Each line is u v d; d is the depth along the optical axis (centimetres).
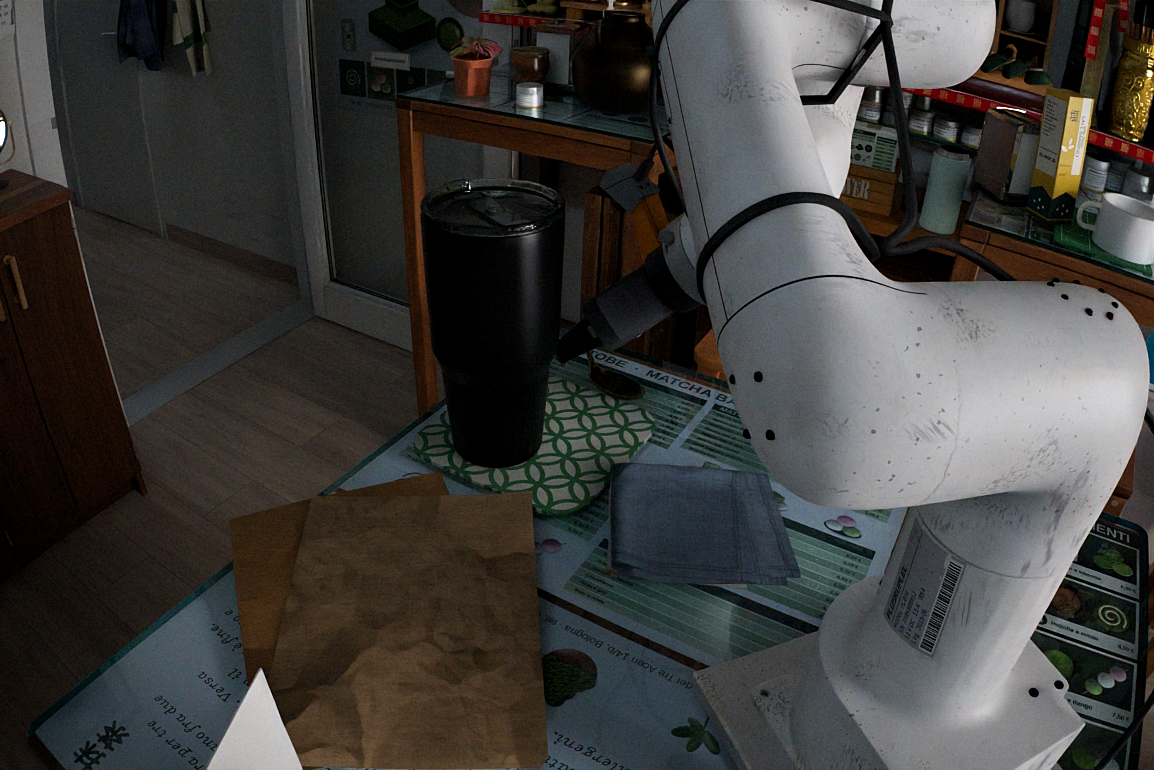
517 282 53.5
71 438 181.0
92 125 355.7
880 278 25.5
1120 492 115.4
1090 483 27.2
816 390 24.4
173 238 354.3
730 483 61.9
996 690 35.2
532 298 54.9
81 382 179.7
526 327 55.9
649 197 63.7
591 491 61.8
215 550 195.2
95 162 368.8
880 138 154.4
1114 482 27.7
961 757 33.2
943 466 24.7
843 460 24.5
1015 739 33.8
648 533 57.3
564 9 186.8
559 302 58.3
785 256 25.3
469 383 58.4
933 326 24.6
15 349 159.8
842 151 46.2
